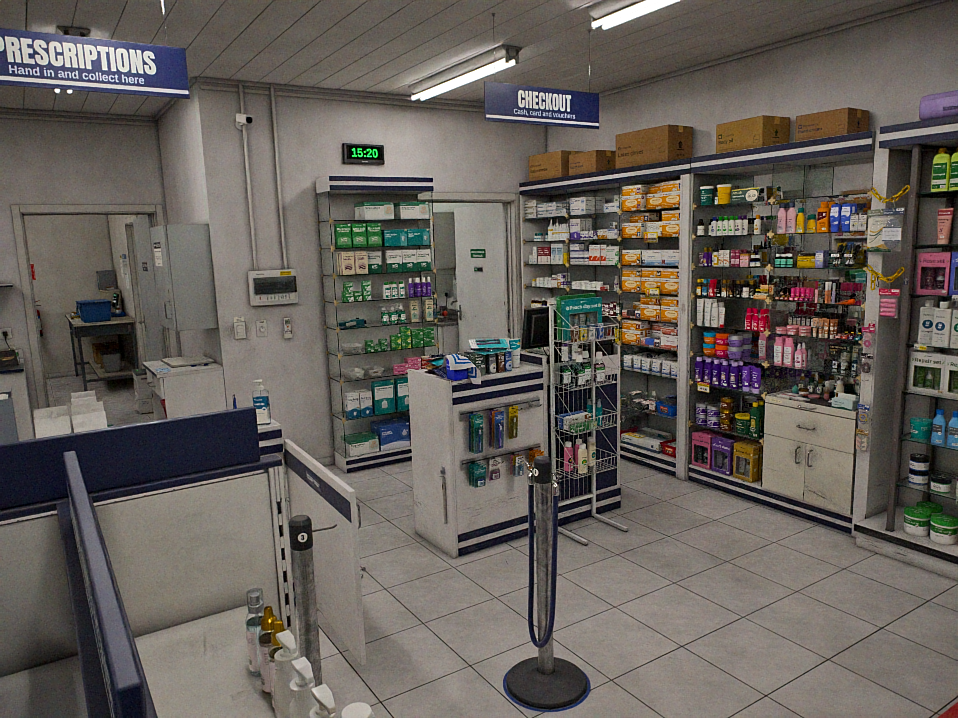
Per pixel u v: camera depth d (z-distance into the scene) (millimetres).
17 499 1197
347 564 2720
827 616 3214
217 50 4187
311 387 5529
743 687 2732
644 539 4095
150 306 6854
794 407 4256
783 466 4365
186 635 1310
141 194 6198
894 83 3893
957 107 3303
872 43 3965
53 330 10110
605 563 3810
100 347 9904
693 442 4988
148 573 1318
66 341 10214
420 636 3162
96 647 762
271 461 1414
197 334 5802
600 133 5850
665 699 2676
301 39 4022
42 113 5723
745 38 4309
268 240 5208
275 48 4185
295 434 5506
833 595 3397
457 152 5963
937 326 3498
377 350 5468
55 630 1245
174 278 4928
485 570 3775
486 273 6811
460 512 3918
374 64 4632
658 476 5159
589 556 3900
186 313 4999
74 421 2894
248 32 3859
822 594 3409
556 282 6078
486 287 6841
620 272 5817
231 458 1383
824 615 3223
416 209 5476
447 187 5954
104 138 5994
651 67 4969
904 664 2842
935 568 3578
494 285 6702
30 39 2633
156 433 1303
